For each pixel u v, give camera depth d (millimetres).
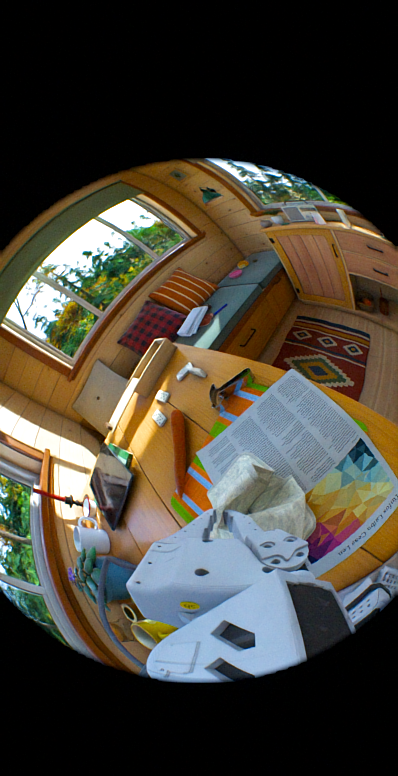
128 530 354
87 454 973
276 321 1155
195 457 316
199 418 350
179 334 1051
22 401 762
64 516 463
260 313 1031
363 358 728
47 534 305
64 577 226
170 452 363
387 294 453
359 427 165
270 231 585
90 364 1109
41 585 161
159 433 408
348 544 117
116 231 671
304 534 152
